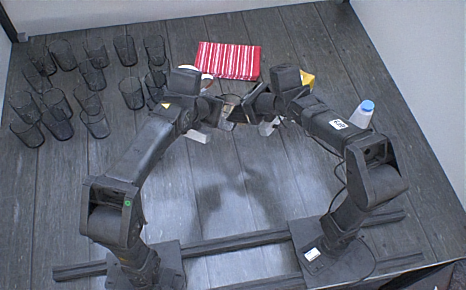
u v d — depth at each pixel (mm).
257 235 1054
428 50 1166
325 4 1604
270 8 1590
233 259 1048
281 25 1537
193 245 1038
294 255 1055
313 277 989
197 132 933
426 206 1131
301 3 1607
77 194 1149
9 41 1461
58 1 1397
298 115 868
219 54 1438
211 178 1177
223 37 1501
